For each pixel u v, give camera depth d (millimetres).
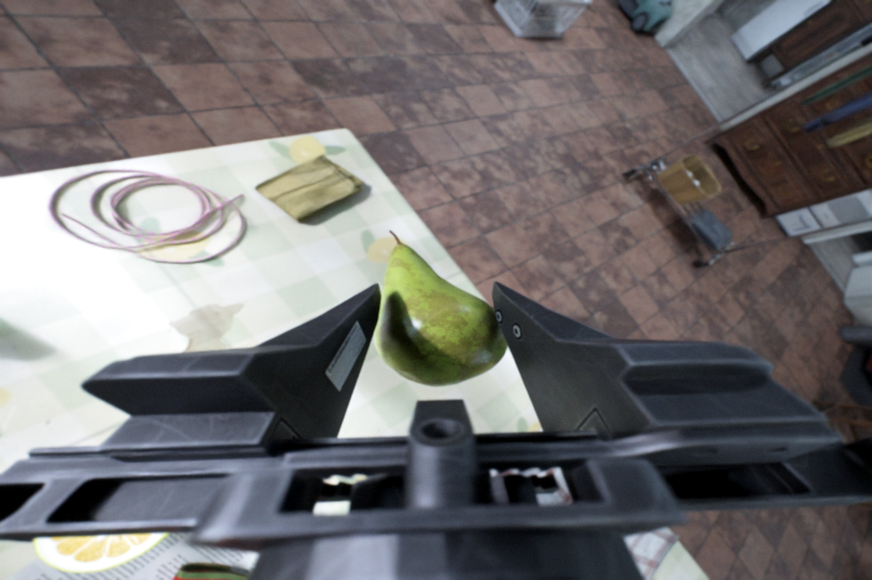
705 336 1764
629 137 1995
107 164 263
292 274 297
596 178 1751
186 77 1034
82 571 178
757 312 2047
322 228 319
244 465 55
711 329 1803
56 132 862
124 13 1011
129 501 52
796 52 2970
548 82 1810
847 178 1963
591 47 2101
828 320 2423
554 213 1546
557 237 1511
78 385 223
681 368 51
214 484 55
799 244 2583
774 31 3000
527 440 61
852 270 2887
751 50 3205
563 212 1573
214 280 271
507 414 346
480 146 1469
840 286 2684
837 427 2062
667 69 2469
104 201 256
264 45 1173
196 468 55
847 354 2400
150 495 53
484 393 341
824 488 51
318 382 75
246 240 289
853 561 1757
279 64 1177
